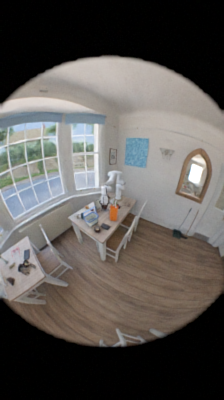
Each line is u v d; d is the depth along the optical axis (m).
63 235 1.681
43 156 0.971
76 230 1.302
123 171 2.068
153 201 1.929
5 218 0.587
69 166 1.403
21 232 0.810
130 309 0.496
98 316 0.397
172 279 0.786
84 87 0.379
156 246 1.484
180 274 0.812
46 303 0.362
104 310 0.500
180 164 1.204
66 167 1.381
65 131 1.022
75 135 1.197
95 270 1.104
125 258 1.316
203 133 0.534
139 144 1.490
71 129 1.096
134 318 0.336
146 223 2.119
